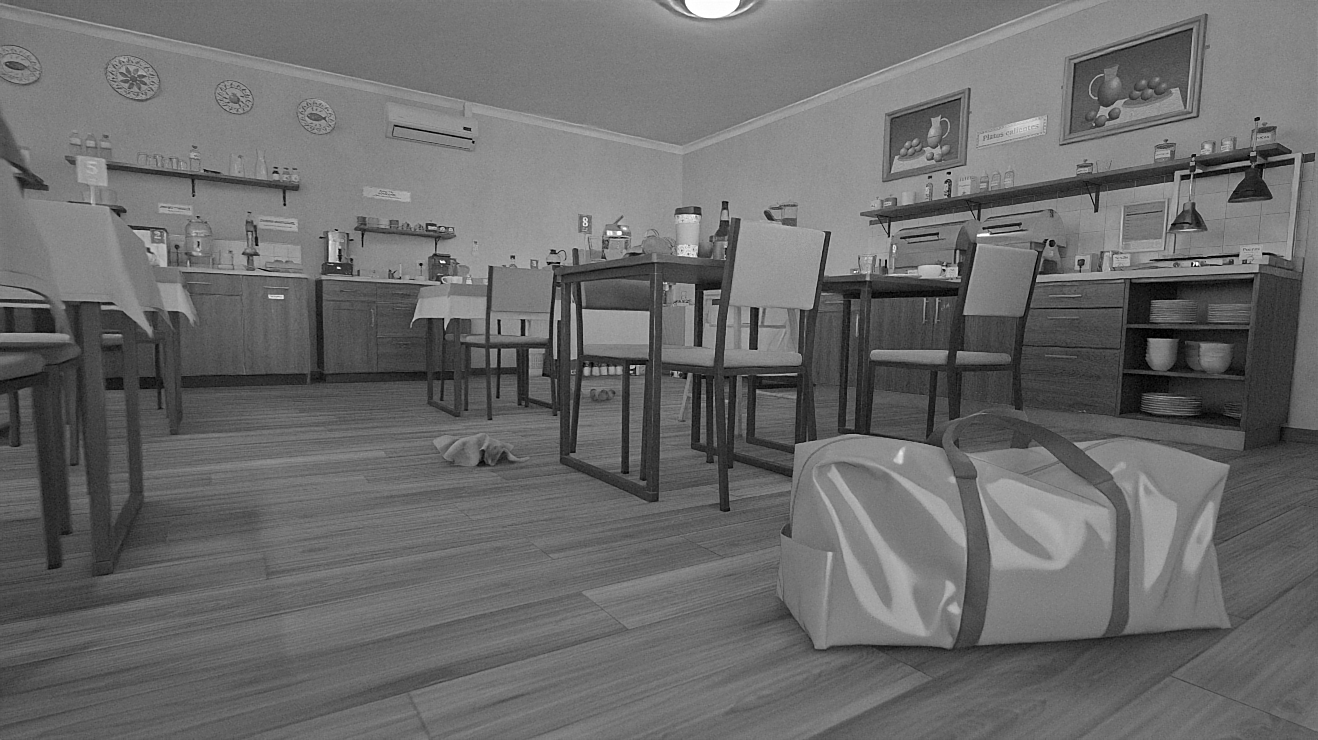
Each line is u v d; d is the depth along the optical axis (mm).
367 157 5954
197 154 5109
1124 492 1105
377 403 4223
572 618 1189
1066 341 3678
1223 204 3608
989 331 4050
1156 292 3610
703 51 5091
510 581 1354
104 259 1279
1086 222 4186
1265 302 3050
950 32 4683
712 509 1920
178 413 3394
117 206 4847
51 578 1321
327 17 4647
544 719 884
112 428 3088
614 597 1285
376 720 874
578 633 1132
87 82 4863
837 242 5907
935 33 4704
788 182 6400
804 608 1105
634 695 945
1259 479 2482
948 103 4956
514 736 846
